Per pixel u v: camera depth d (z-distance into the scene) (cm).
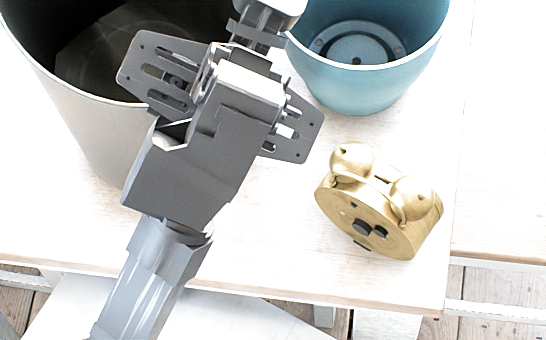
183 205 80.4
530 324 198.8
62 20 122.5
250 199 128.2
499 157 161.0
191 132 78.2
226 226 127.1
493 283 201.7
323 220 127.0
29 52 113.7
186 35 123.0
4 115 133.1
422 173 128.6
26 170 130.4
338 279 124.4
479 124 162.9
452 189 127.8
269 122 77.5
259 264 125.4
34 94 133.9
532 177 159.7
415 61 117.1
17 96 133.9
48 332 140.0
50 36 121.2
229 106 77.1
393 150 129.7
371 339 143.0
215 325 139.6
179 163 78.7
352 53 132.9
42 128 132.3
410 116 131.2
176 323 139.8
